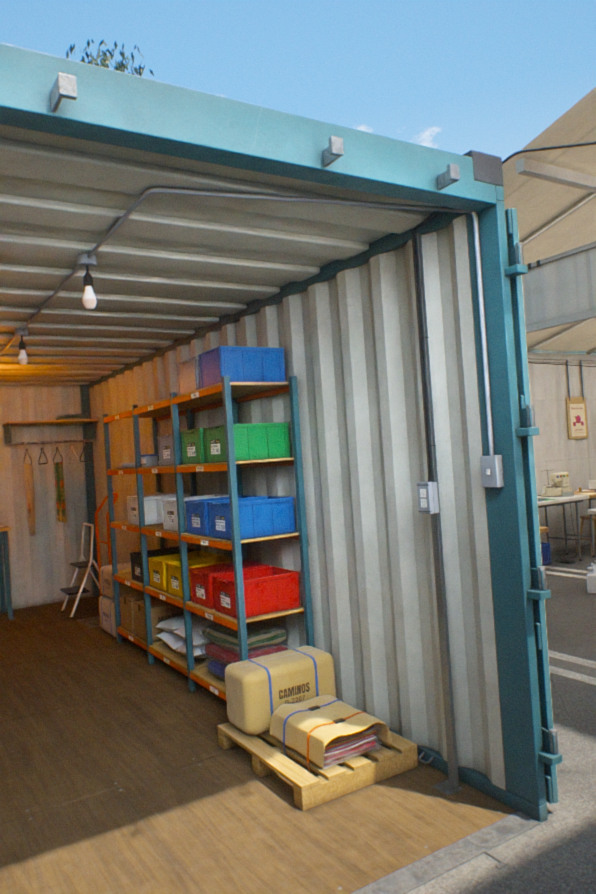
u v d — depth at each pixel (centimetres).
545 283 424.3
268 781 295.7
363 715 300.3
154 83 183.9
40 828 269.3
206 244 304.1
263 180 238.1
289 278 360.9
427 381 281.8
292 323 381.9
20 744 354.3
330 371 356.1
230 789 290.8
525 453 258.2
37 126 174.2
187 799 284.6
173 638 465.2
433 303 287.3
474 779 278.0
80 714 392.0
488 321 259.4
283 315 394.0
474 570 274.5
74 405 755.7
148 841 254.8
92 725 373.9
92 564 663.0
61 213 248.8
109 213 254.1
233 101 196.5
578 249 401.7
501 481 256.2
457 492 283.0
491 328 258.3
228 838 253.2
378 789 282.4
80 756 334.5
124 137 183.0
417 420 300.5
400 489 310.5
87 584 753.4
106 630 578.4
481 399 264.4
